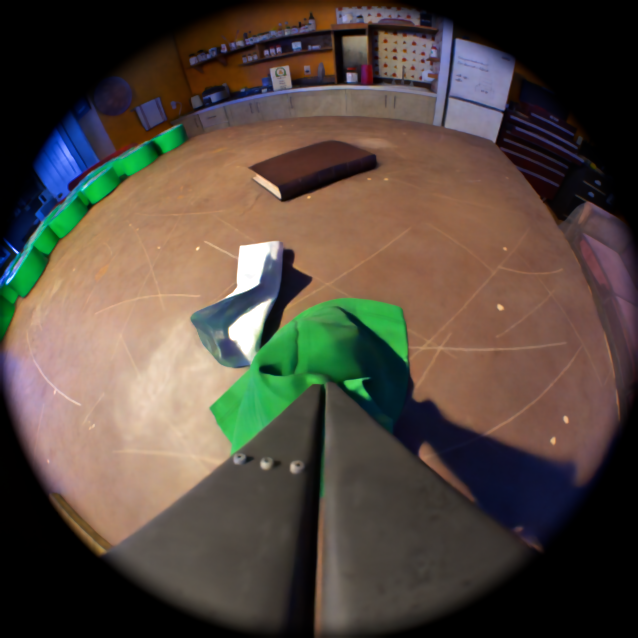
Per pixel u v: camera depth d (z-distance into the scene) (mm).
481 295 255
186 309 286
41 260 470
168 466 184
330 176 402
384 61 1434
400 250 303
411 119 1603
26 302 414
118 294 325
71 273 411
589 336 199
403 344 232
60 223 544
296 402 95
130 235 430
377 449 54
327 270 295
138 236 417
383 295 267
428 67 1342
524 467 147
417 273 280
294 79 1835
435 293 262
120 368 248
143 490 167
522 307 239
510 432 169
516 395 187
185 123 2028
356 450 55
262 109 1837
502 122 1303
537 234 311
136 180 700
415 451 179
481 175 428
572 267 265
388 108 1575
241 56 1571
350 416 78
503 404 186
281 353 140
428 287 268
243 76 1828
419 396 205
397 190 387
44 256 496
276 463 50
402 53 1293
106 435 199
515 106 1185
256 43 1327
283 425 72
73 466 170
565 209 1501
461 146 542
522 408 179
